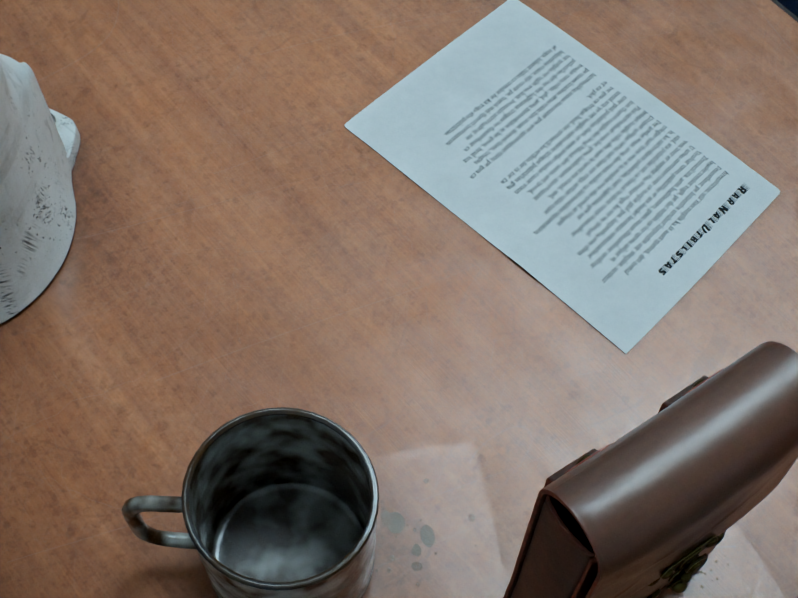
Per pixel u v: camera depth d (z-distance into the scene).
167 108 0.738
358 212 0.704
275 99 0.743
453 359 0.659
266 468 0.599
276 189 0.710
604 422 0.643
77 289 0.674
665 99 0.751
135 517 0.550
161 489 0.618
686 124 0.741
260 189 0.710
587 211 0.707
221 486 0.583
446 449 0.633
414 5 0.784
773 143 0.737
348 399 0.646
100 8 0.779
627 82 0.756
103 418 0.636
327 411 0.642
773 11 0.794
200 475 0.550
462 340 0.665
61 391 0.643
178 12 0.778
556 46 0.769
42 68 0.753
